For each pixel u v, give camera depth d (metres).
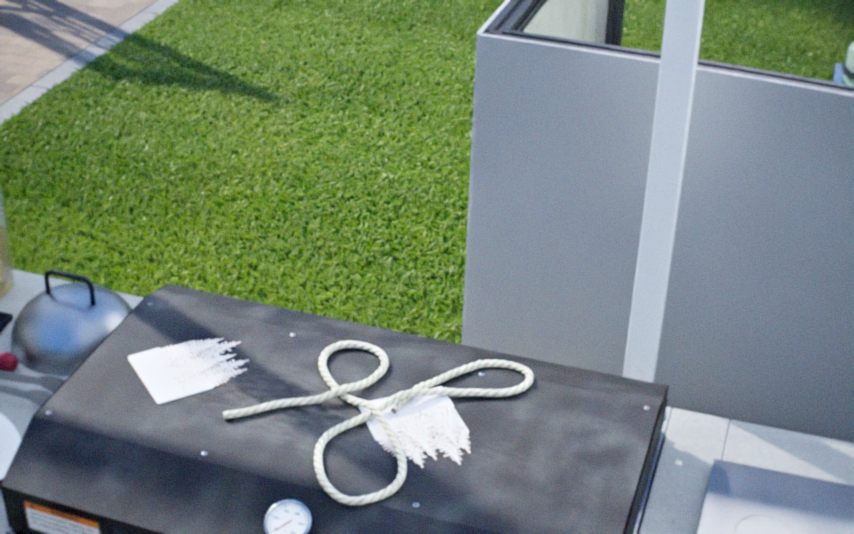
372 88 5.464
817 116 2.055
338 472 1.716
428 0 6.485
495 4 6.485
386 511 1.656
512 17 2.260
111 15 6.233
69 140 4.953
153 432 1.773
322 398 1.837
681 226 2.226
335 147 4.986
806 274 2.192
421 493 1.685
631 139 2.181
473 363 1.927
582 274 2.334
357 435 1.786
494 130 2.255
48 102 5.284
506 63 2.188
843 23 6.478
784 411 2.332
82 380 1.871
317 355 1.950
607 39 3.444
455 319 3.928
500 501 1.675
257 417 1.813
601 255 2.303
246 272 4.174
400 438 1.781
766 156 2.116
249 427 1.792
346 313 3.952
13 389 2.034
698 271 2.256
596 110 2.176
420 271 4.188
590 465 1.744
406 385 1.891
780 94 2.058
